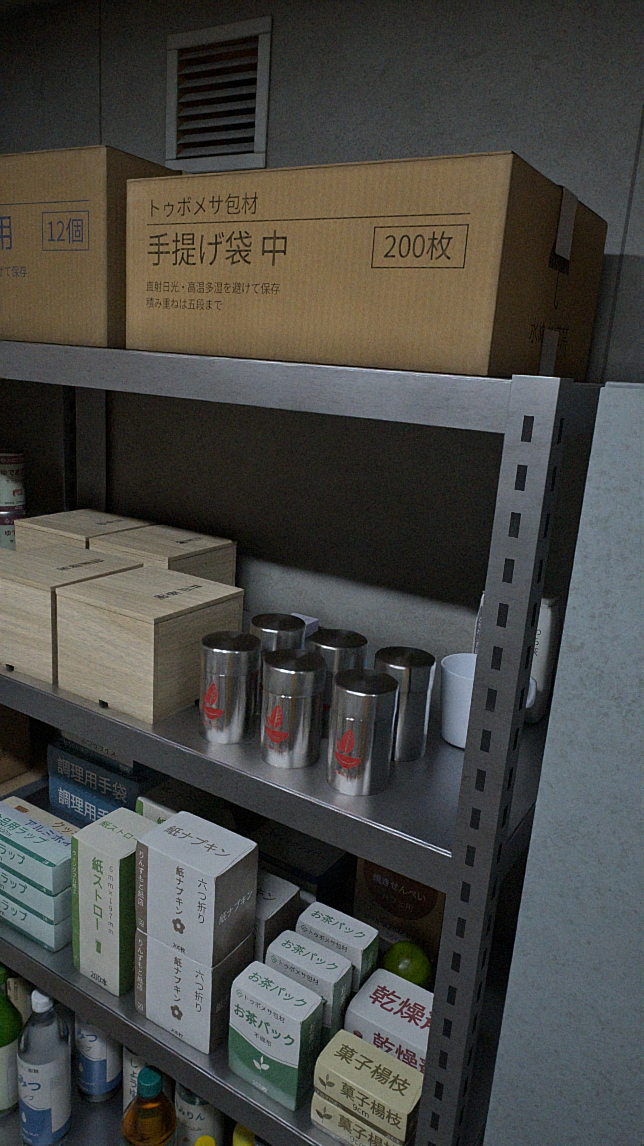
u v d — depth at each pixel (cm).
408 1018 97.5
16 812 131.2
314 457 126.8
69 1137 131.9
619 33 93.5
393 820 77.4
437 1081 78.0
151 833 100.4
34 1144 127.6
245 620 132.6
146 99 131.0
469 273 67.9
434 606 120.4
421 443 116.5
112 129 135.9
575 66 96.6
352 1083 87.0
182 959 98.5
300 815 81.3
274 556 134.7
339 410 70.1
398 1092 86.3
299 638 96.3
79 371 86.2
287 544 132.8
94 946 108.1
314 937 104.9
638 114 94.0
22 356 90.6
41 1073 124.0
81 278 93.8
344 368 69.3
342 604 129.2
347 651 90.4
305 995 93.4
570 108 97.7
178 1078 100.3
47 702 100.1
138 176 92.8
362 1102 86.6
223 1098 96.3
